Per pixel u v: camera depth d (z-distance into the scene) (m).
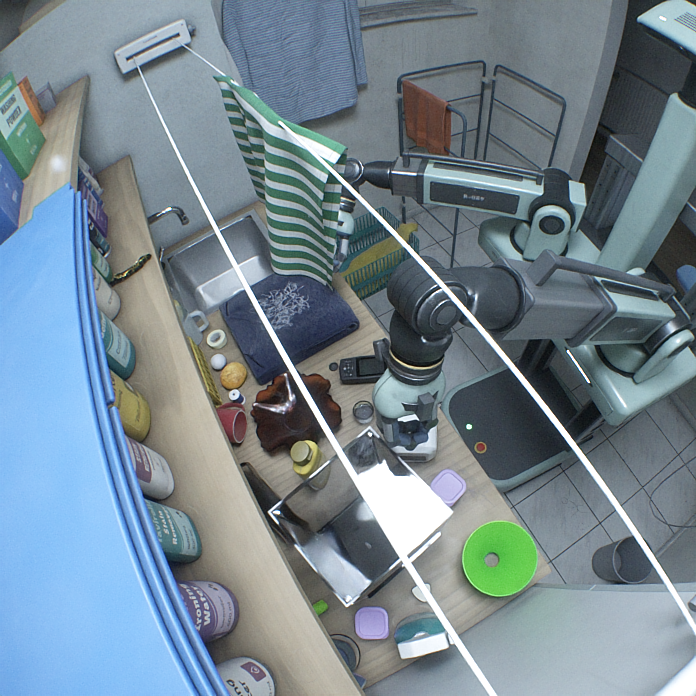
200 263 1.337
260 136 0.430
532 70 1.446
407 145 1.951
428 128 1.508
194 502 0.517
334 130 1.668
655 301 0.587
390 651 0.784
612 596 0.441
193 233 1.281
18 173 0.354
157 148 0.946
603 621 0.388
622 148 0.690
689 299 0.733
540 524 1.724
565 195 0.733
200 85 0.849
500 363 2.029
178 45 0.671
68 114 0.458
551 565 1.654
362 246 2.375
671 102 0.428
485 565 0.823
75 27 0.428
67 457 0.179
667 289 0.579
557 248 0.818
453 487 0.845
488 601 0.812
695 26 0.254
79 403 0.191
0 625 0.143
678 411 1.879
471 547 0.783
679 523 1.668
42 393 0.195
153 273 0.684
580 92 1.326
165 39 0.639
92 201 0.700
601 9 0.887
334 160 0.367
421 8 1.269
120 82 0.696
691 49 0.285
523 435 1.608
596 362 0.785
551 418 0.219
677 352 0.648
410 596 0.826
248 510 0.511
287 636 0.450
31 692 0.130
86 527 0.165
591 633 0.379
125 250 0.721
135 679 0.138
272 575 0.479
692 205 0.610
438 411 0.979
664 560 1.480
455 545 0.862
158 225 1.172
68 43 0.466
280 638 0.449
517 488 1.791
